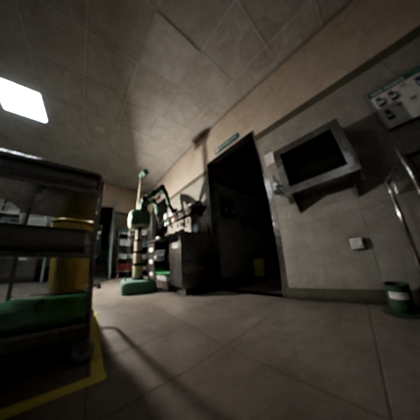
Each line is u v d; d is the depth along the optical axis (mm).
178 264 1882
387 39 832
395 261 750
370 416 245
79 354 507
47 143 2462
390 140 826
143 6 1070
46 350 554
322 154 1400
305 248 1231
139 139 2810
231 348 625
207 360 551
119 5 1037
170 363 537
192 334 788
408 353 379
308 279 1162
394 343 439
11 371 406
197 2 1083
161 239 2440
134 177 4175
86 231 695
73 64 1410
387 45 834
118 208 4412
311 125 1295
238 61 1614
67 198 722
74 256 586
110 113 2144
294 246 1313
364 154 949
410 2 720
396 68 795
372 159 907
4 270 2104
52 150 2660
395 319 579
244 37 1367
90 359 530
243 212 3254
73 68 1448
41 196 662
